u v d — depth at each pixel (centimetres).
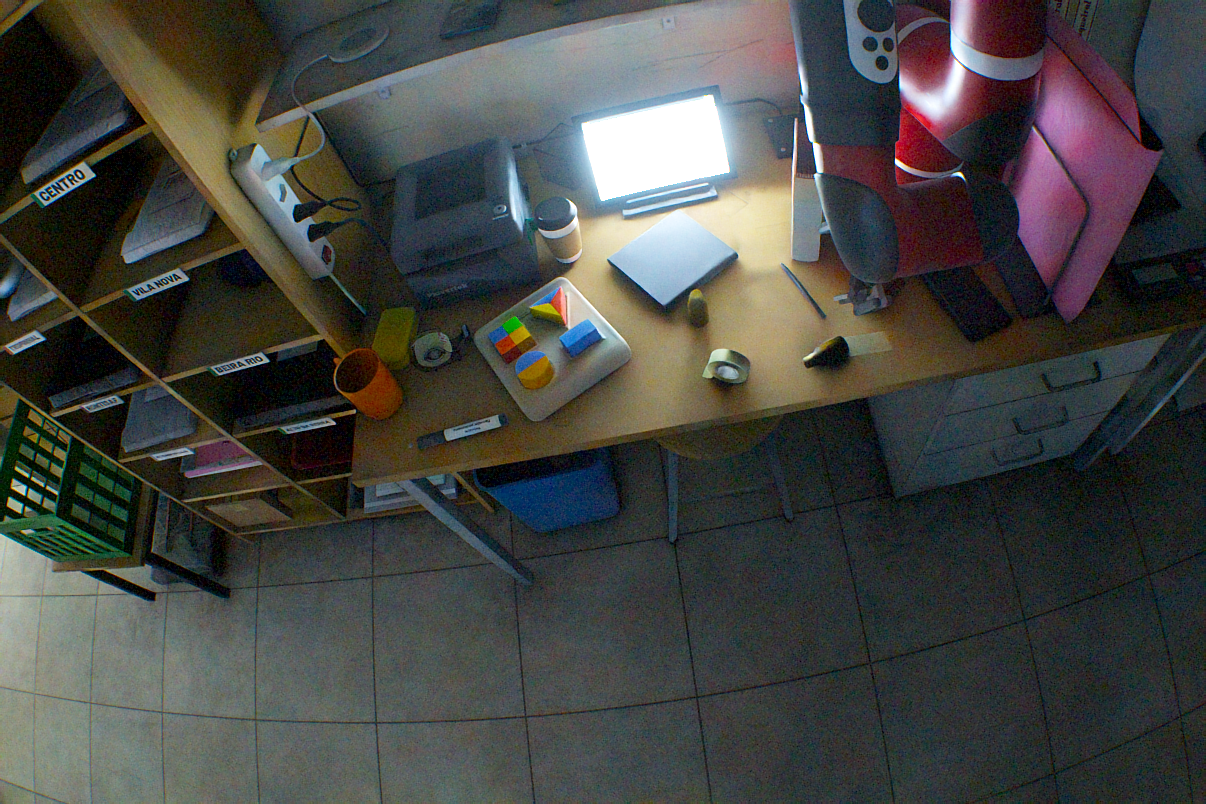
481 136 122.4
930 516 156.2
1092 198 72.2
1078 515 147.1
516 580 161.3
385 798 144.0
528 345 101.6
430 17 87.0
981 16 52.9
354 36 87.5
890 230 53.6
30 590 192.4
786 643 148.8
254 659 167.3
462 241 98.8
